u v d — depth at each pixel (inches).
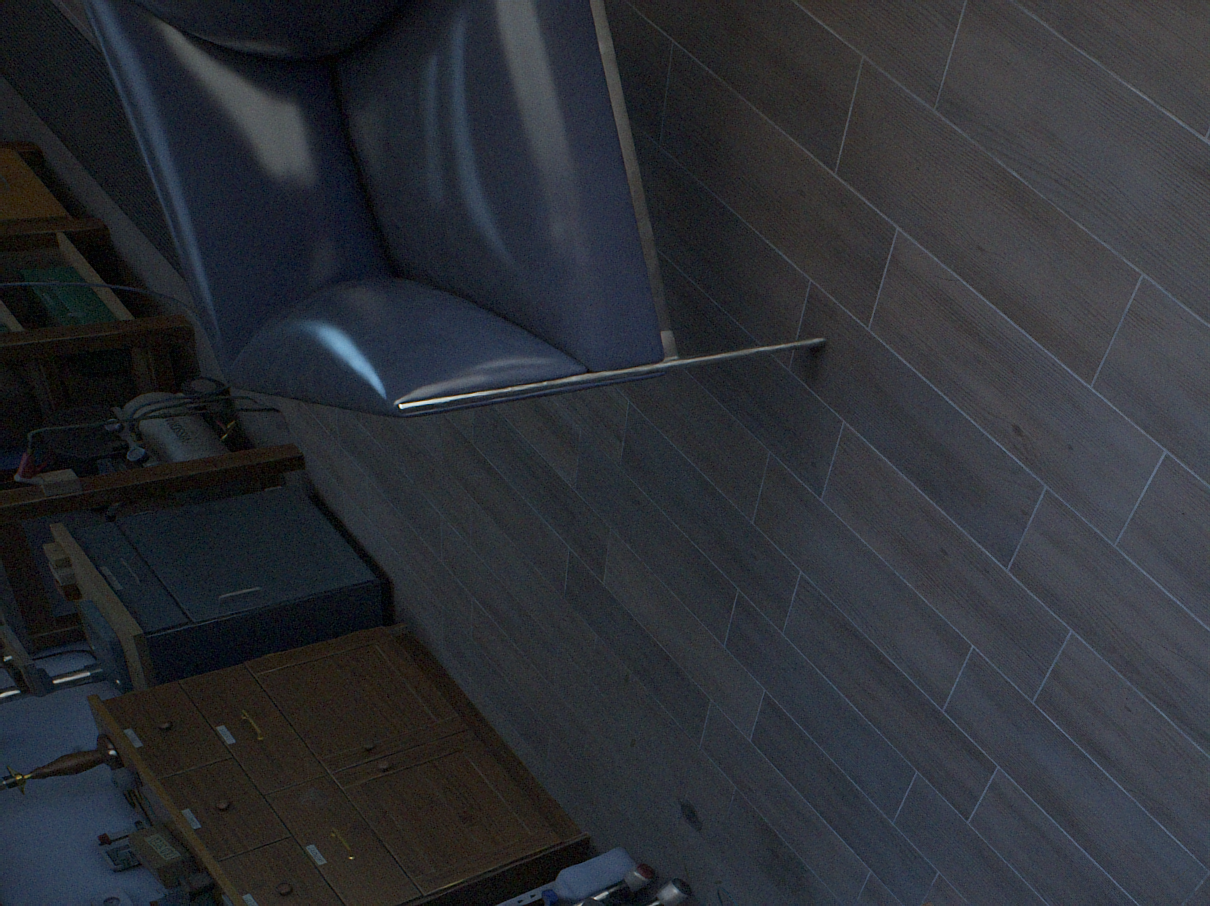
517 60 69.45
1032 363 76.04
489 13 68.24
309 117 79.56
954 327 79.14
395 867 142.55
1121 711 83.11
